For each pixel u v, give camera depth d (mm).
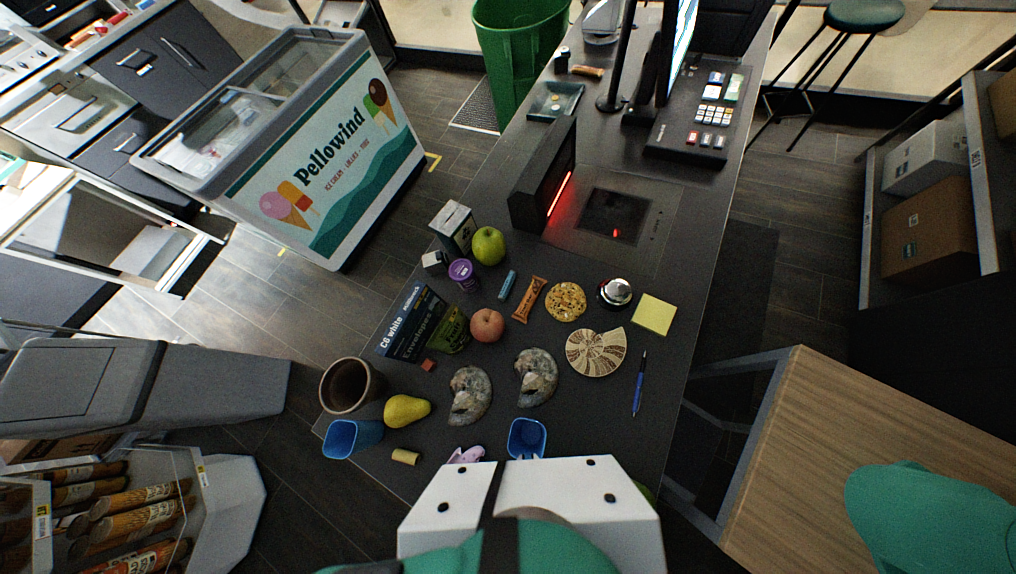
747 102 736
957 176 1116
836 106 1730
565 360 543
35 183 1481
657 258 599
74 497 1034
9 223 1359
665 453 459
